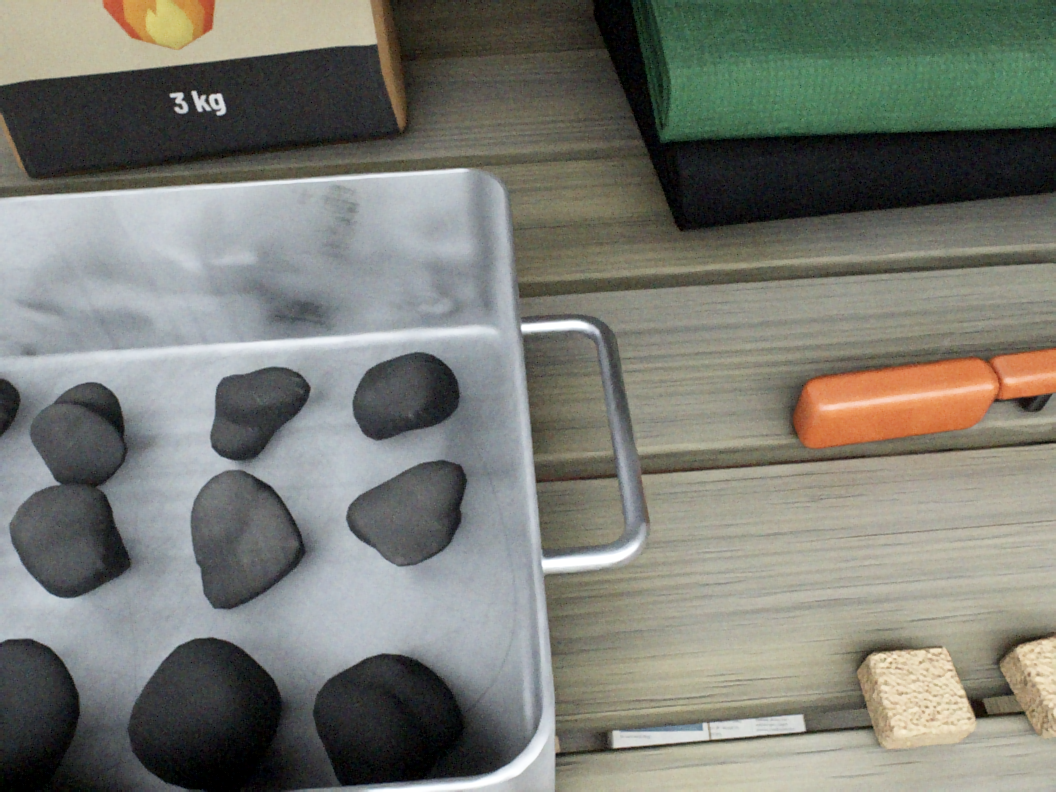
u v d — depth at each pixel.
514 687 0.306
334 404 0.391
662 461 0.383
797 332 0.418
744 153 0.436
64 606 0.330
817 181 0.441
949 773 0.288
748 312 0.428
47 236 0.353
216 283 0.381
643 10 0.504
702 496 0.360
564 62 0.582
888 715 0.284
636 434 0.381
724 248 0.458
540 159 0.524
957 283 0.438
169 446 0.378
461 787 0.196
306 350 0.412
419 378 0.359
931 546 0.342
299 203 0.350
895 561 0.339
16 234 0.351
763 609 0.327
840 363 0.405
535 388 0.399
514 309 0.293
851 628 0.321
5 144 0.536
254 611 0.327
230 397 0.361
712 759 0.293
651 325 0.423
